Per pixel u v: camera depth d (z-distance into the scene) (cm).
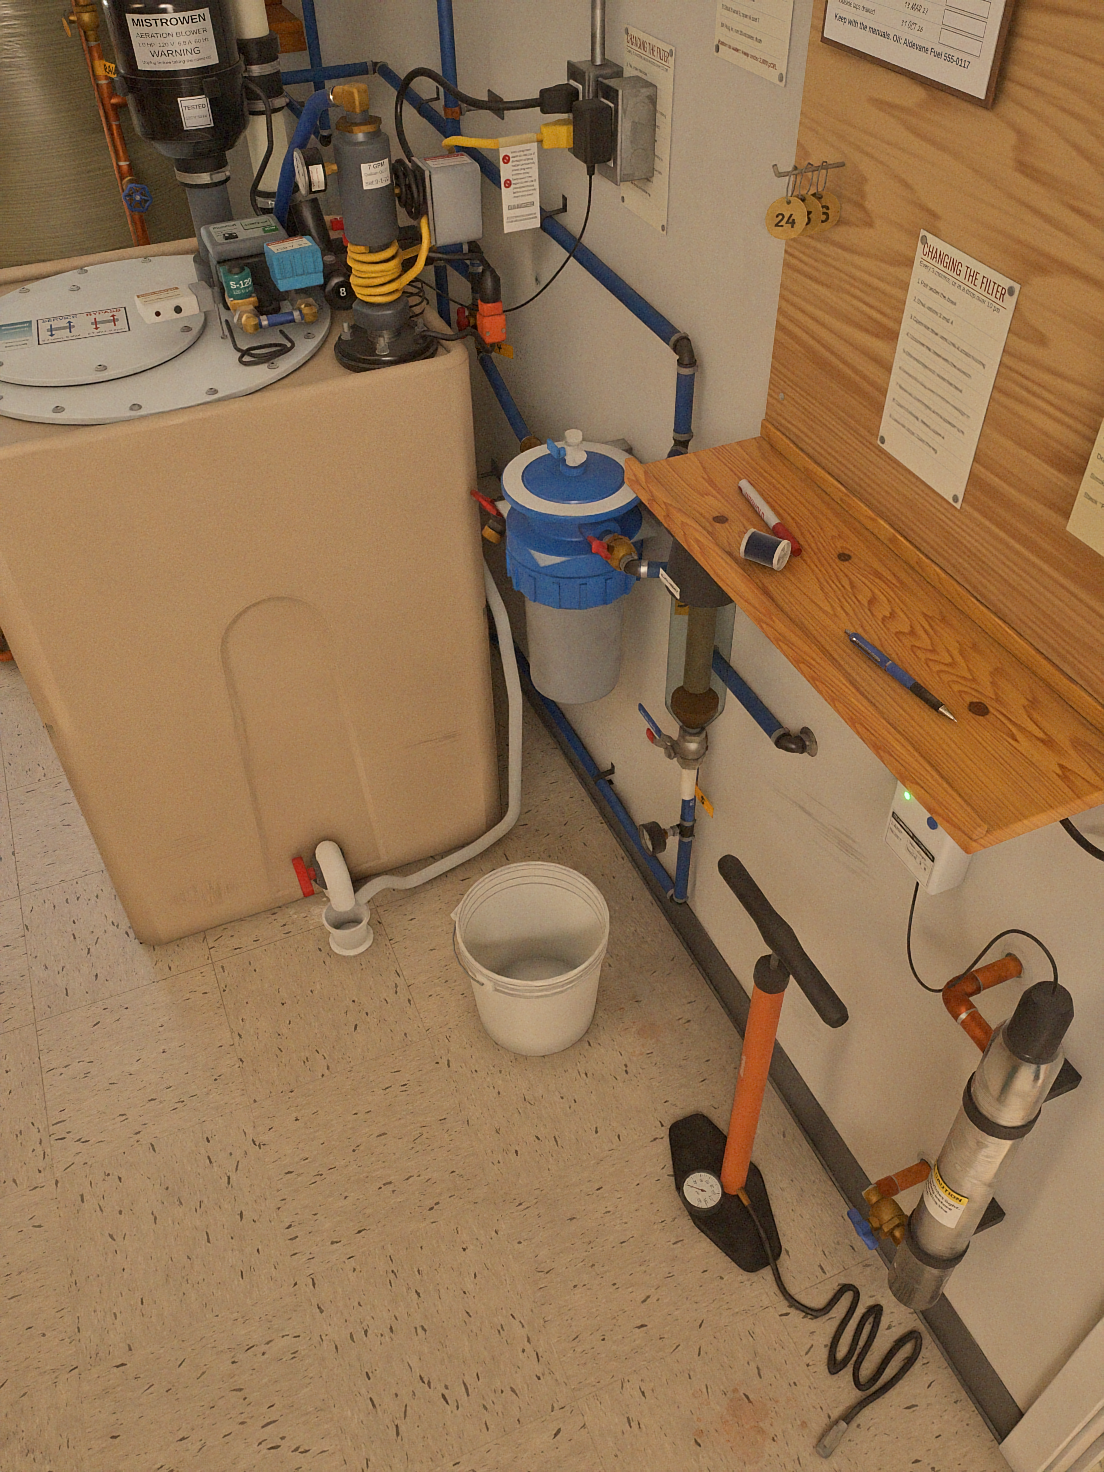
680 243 139.9
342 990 203.5
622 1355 159.4
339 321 175.2
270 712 188.0
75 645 165.4
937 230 96.9
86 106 212.0
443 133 194.7
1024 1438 143.2
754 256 126.0
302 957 208.7
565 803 235.3
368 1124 184.9
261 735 190.3
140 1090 189.9
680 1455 150.5
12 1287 167.4
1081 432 88.8
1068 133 82.0
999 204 89.8
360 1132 184.0
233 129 163.3
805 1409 154.2
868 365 110.6
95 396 156.0
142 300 159.5
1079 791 90.7
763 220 122.4
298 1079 190.9
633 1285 166.2
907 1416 153.4
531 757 245.2
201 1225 173.5
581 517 155.9
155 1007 201.5
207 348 166.2
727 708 165.4
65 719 172.6
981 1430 152.0
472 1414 154.4
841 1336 160.7
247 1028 198.2
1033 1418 139.6
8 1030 198.6
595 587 164.9
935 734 95.7
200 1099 188.6
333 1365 159.1
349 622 182.1
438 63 198.5
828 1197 175.1
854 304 109.9
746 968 187.0
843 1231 171.3
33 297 177.1
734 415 139.8
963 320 96.9
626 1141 182.1
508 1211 174.3
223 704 182.4
